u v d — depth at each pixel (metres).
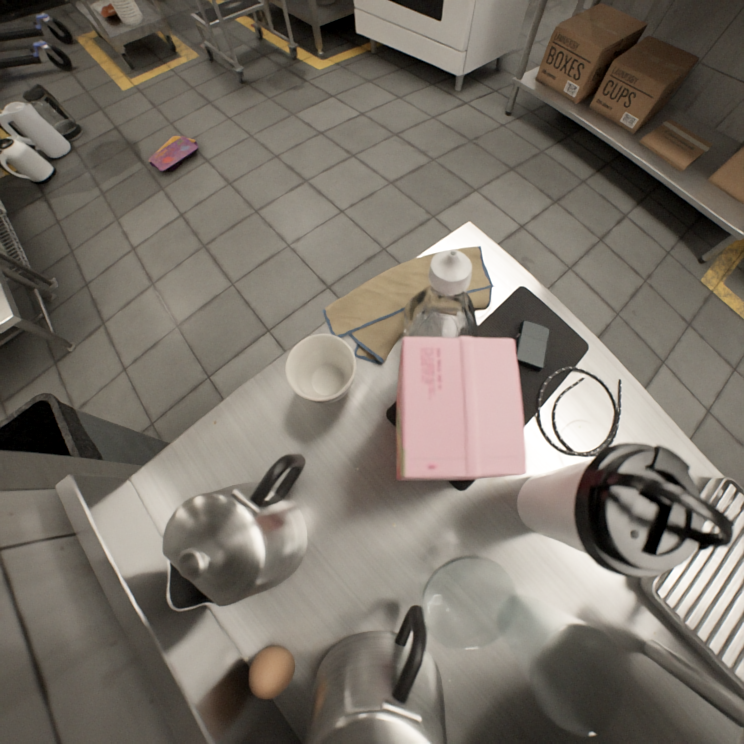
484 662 0.303
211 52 2.078
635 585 0.323
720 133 1.501
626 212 1.600
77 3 2.131
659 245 1.531
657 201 1.638
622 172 1.708
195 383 1.303
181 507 0.260
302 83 1.984
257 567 0.246
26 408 0.677
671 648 0.301
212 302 1.420
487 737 0.280
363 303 0.432
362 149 1.724
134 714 0.217
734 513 0.324
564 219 1.566
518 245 1.506
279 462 0.289
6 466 0.259
